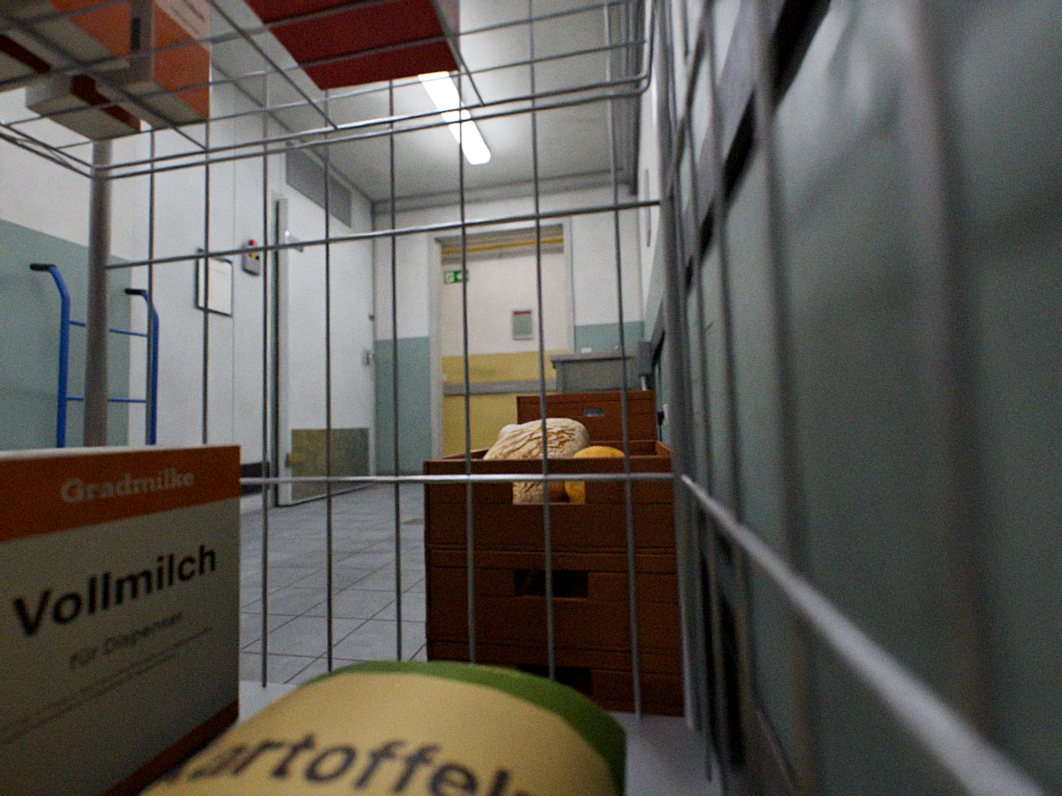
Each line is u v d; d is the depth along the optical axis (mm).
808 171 402
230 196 2840
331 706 317
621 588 688
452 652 732
